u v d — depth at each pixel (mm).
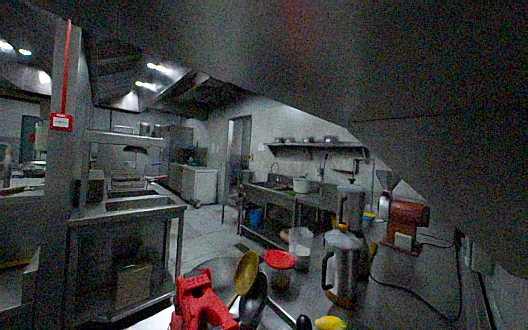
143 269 1473
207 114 5800
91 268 1528
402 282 784
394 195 2064
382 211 1159
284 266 669
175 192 5910
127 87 3602
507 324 338
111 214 1278
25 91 3563
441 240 1283
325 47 144
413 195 1956
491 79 173
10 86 4131
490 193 254
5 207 1302
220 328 251
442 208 288
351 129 399
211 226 3461
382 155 353
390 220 1155
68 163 1115
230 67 190
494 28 112
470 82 182
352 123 398
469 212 267
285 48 150
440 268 919
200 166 5678
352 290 625
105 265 1590
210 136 5607
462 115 278
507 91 195
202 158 5952
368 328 530
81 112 1509
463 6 99
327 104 290
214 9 114
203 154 5714
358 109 303
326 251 678
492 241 251
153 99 3211
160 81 2840
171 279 1738
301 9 109
